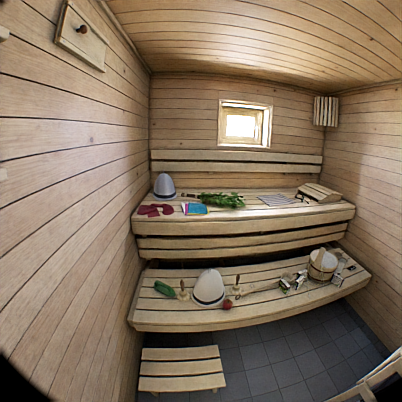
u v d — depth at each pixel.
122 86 0.776
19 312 0.164
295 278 1.018
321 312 1.158
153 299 0.845
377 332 0.698
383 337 0.628
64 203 0.401
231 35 0.732
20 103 0.218
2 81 0.157
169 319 0.727
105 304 0.541
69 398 0.150
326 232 1.265
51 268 0.306
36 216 0.285
